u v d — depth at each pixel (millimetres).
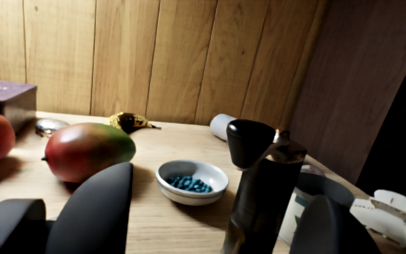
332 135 659
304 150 230
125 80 679
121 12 623
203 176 409
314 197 65
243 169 167
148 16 639
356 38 625
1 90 480
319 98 715
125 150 378
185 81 716
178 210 345
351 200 312
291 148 228
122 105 699
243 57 730
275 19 714
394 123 587
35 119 579
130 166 54
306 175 356
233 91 759
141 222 312
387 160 601
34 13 588
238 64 734
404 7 531
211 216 344
